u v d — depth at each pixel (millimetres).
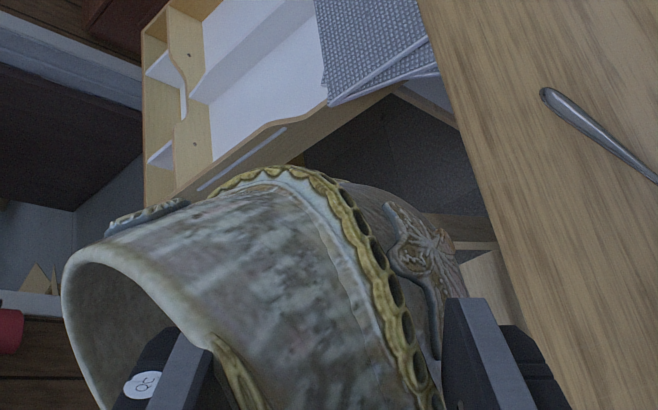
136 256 105
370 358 107
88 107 2206
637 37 424
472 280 722
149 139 1367
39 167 2514
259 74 1262
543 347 422
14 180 2573
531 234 447
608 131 423
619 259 399
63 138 2356
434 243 138
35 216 3313
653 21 418
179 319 95
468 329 97
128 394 88
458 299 106
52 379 1496
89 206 2819
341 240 117
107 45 2160
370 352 107
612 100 426
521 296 442
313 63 1139
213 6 1457
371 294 111
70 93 2139
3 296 1490
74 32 2072
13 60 1987
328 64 896
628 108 417
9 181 2574
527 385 90
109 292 148
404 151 1505
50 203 2805
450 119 1114
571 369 405
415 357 110
